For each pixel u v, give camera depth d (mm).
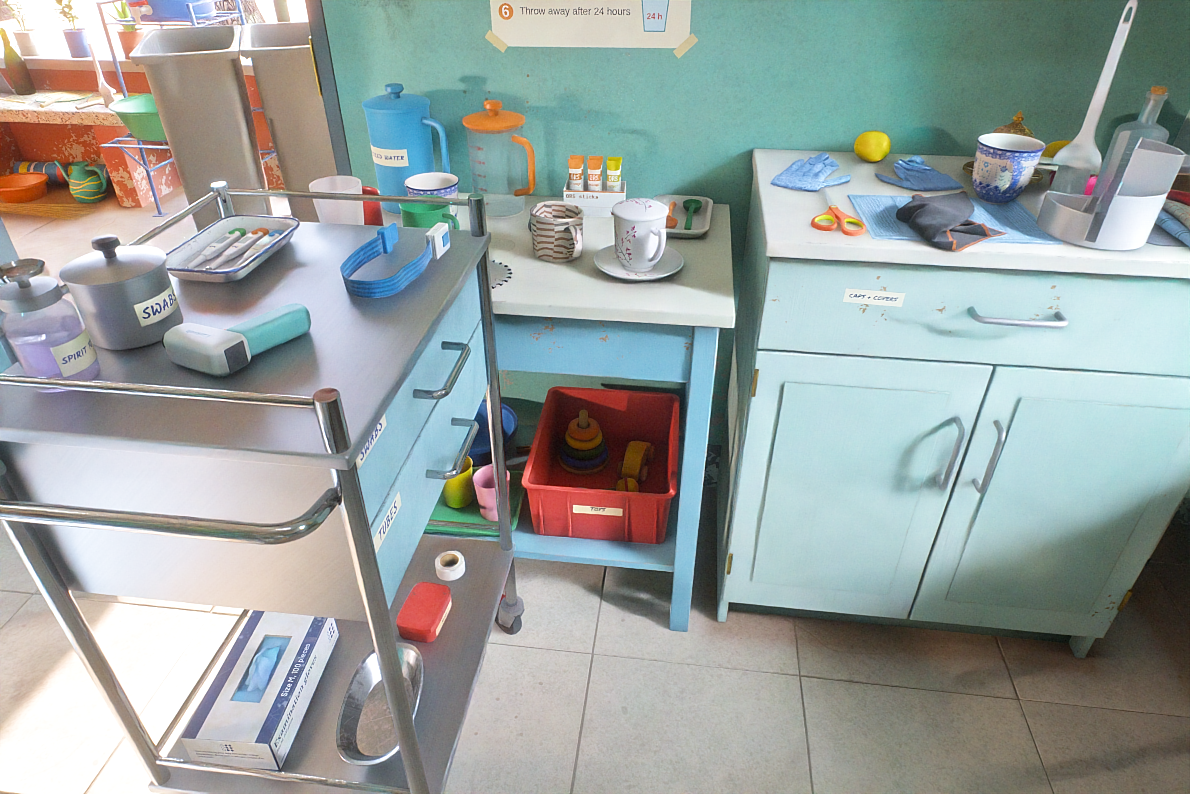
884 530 1365
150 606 1621
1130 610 1614
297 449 668
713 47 1375
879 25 1323
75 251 3163
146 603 1624
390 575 835
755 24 1346
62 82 3647
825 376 1209
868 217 1151
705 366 1208
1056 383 1166
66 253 3146
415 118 1379
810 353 1195
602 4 1358
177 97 2177
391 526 827
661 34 1373
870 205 1194
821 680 1470
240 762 1049
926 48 1334
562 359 1241
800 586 1468
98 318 783
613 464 1724
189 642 1543
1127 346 1119
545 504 1484
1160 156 1023
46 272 2993
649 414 1742
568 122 1481
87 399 731
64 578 849
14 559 1728
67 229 3362
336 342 823
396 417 819
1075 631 1447
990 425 1221
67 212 3474
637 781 1305
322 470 708
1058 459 1237
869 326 1152
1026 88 1349
